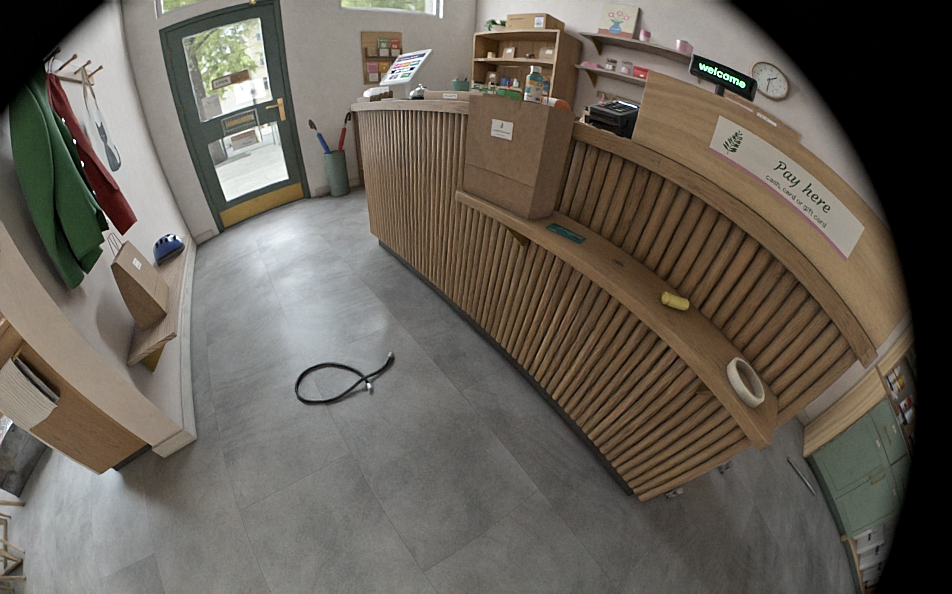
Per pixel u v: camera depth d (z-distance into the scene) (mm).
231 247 1912
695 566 642
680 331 356
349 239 1808
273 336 1286
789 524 584
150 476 866
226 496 856
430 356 1200
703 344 342
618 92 1099
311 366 1158
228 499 850
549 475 907
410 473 925
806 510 577
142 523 750
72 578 508
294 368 1173
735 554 616
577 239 502
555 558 749
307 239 1850
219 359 1215
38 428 442
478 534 809
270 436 994
